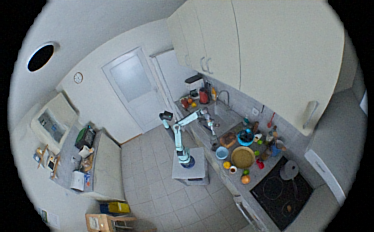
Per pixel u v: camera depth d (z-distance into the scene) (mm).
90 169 1054
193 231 858
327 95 115
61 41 234
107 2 268
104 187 1079
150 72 1971
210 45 633
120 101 1976
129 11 608
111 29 825
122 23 839
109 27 729
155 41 1645
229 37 446
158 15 1130
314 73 146
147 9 752
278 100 369
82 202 649
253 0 178
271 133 777
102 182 1112
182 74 1627
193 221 1001
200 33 638
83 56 1014
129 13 656
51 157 479
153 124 2726
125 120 2283
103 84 1614
